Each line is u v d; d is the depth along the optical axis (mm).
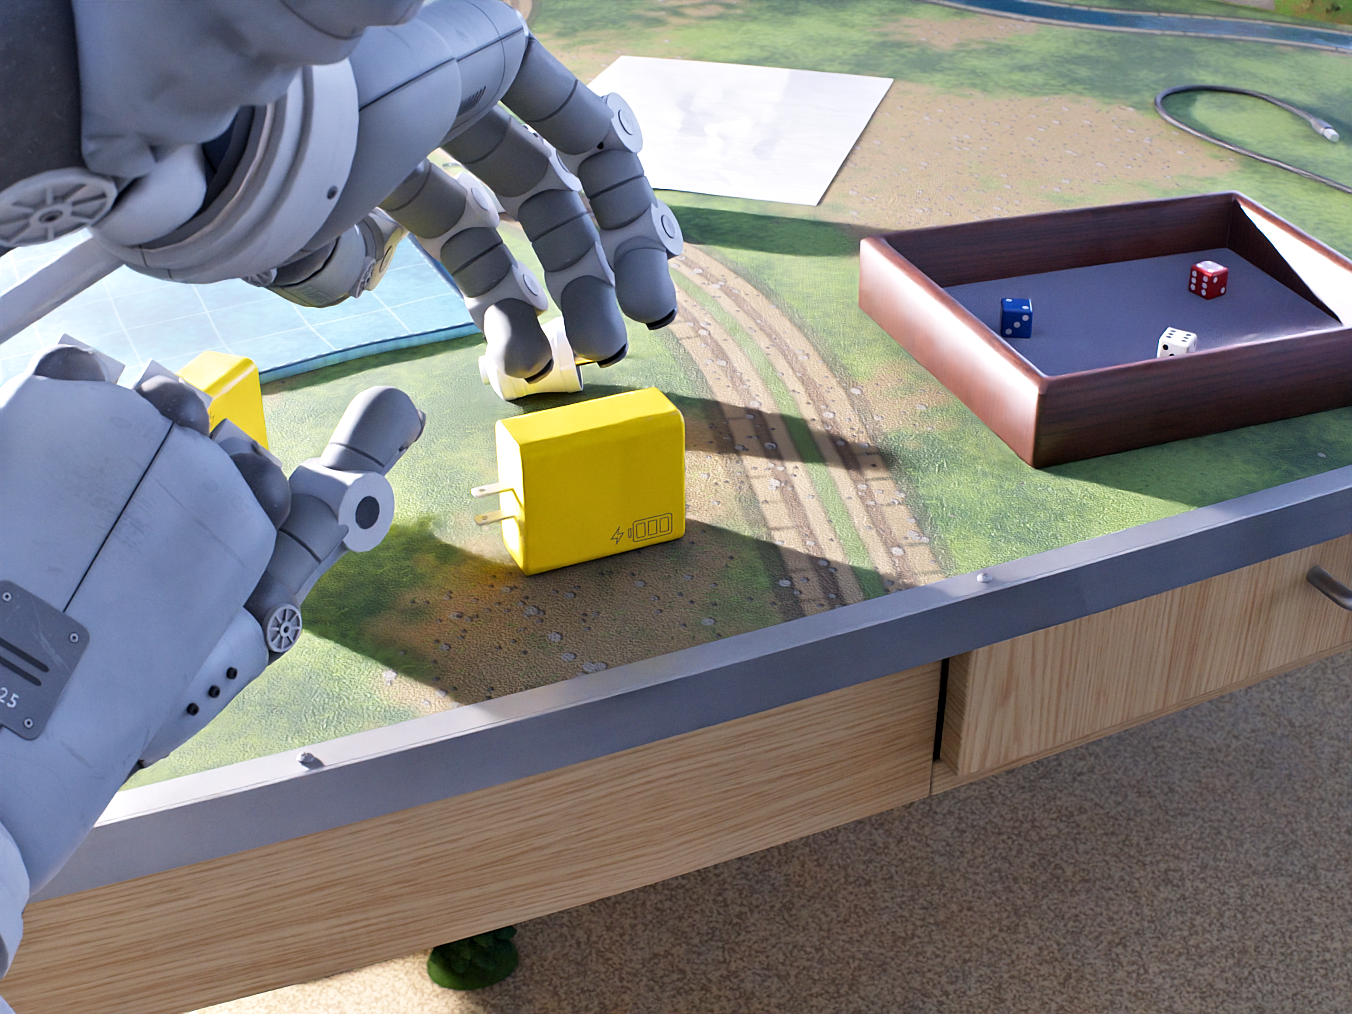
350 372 874
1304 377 816
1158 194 1089
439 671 657
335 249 581
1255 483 773
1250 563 761
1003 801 1607
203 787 596
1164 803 1596
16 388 525
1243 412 812
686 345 896
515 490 698
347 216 501
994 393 804
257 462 562
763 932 1465
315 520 602
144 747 530
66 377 532
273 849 691
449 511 757
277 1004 1388
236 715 633
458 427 823
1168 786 1617
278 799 603
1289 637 873
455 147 658
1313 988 1379
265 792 599
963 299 921
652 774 755
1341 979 1385
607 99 666
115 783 519
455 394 852
